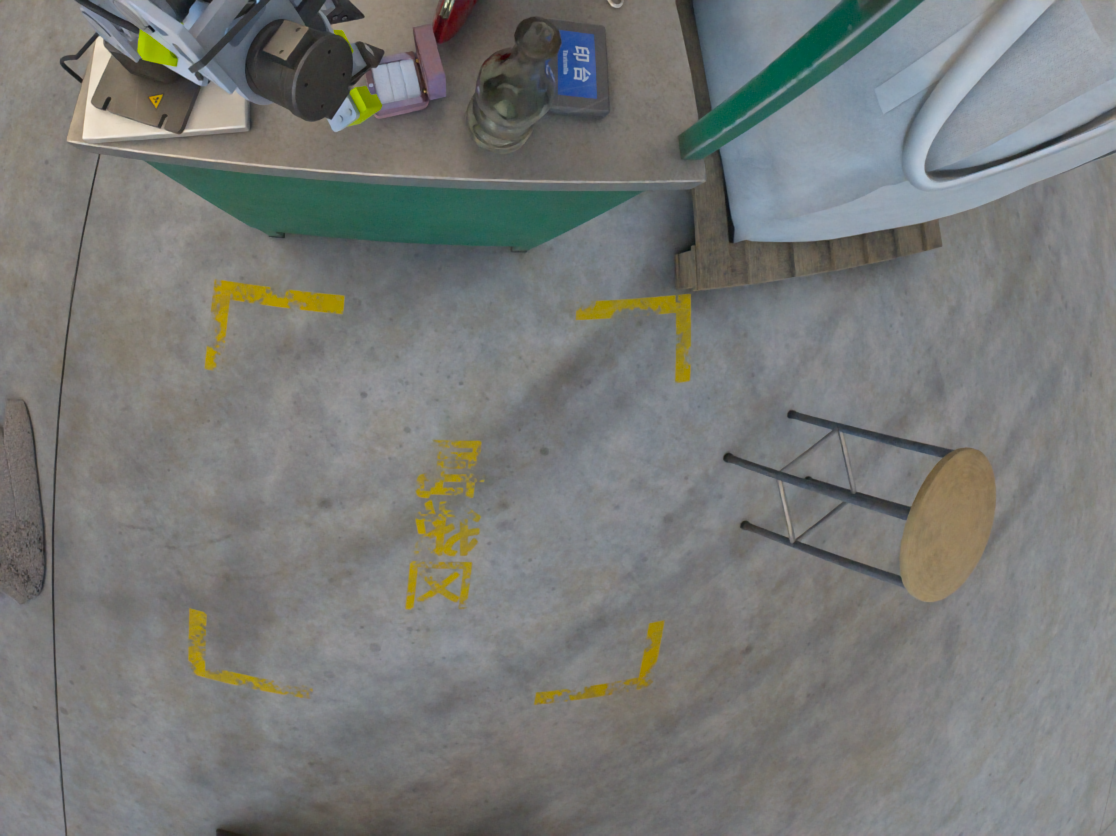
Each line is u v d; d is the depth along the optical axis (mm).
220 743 576
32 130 1463
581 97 533
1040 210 1051
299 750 579
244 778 510
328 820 433
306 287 1248
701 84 1306
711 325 1126
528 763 526
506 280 1236
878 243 1034
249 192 774
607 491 949
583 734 561
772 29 976
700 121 475
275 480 1011
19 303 1207
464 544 914
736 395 1022
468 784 501
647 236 1260
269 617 813
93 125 539
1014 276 966
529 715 620
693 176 503
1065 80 287
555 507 944
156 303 1226
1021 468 604
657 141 524
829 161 772
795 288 1136
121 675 670
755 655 597
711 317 1136
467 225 897
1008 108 381
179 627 778
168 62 348
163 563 876
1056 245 961
